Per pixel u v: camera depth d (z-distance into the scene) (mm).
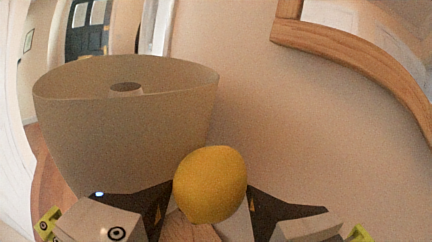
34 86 68
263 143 190
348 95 95
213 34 248
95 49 1872
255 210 87
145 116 89
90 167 87
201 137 162
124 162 97
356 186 90
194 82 260
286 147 160
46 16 564
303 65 128
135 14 1906
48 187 731
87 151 80
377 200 66
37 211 426
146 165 110
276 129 170
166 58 268
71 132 69
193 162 102
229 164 102
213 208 87
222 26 223
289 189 159
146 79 289
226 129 255
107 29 1787
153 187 93
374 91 72
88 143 78
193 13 301
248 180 222
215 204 87
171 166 132
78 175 90
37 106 56
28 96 1002
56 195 732
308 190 137
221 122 265
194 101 117
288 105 152
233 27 202
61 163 84
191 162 103
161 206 84
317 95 122
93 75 214
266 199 84
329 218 52
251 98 198
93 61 202
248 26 178
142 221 55
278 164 172
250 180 218
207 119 159
